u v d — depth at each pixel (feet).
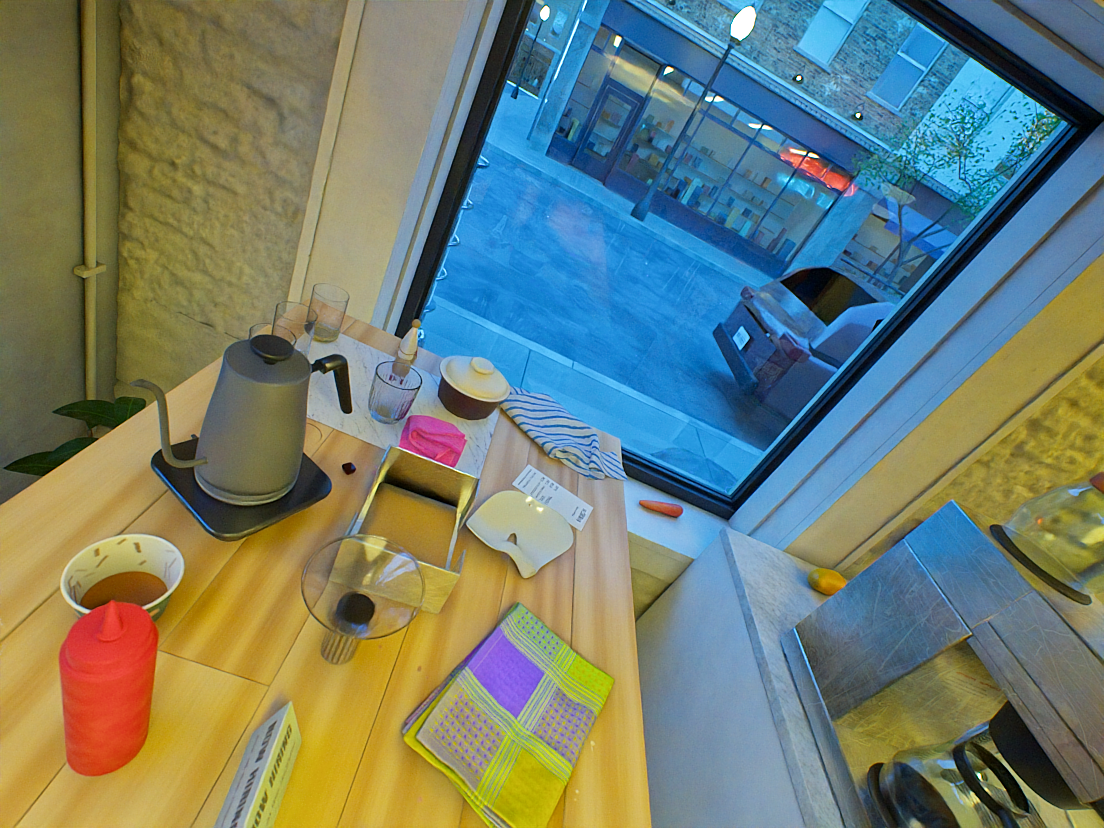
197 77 3.221
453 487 2.549
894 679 2.829
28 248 3.178
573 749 1.918
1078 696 2.107
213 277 3.922
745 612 3.943
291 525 2.179
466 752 1.745
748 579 4.186
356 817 1.523
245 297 3.996
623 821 1.846
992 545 2.652
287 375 1.833
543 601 2.461
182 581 1.816
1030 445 4.077
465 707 1.867
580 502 3.186
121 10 3.074
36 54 2.743
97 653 1.094
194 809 1.385
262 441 1.868
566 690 2.120
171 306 4.084
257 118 3.319
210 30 3.107
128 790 1.358
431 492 2.573
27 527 1.732
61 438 4.165
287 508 2.086
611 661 2.365
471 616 2.223
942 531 2.927
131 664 1.141
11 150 2.832
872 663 2.985
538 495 3.058
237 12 3.037
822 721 3.125
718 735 3.686
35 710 1.397
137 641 1.142
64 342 3.768
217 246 3.794
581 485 3.338
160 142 3.444
